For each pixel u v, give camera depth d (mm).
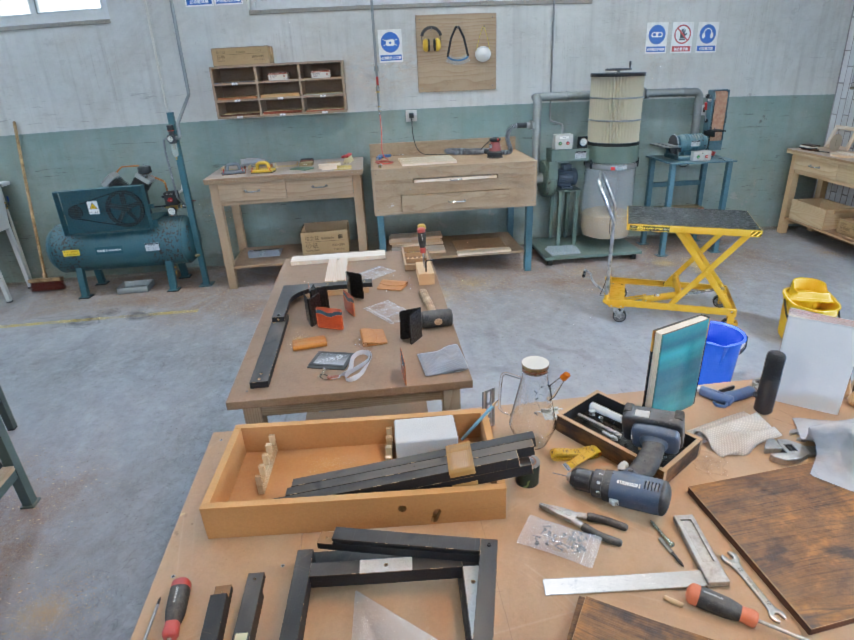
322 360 1620
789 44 4462
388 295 2070
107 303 4060
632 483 1015
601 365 2953
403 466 1043
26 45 3859
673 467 1090
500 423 1309
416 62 4219
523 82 4367
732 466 1135
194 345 3364
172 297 4115
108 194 3886
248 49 3832
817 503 1007
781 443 1168
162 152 4276
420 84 4272
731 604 814
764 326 3293
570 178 4487
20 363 3230
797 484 1055
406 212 4012
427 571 873
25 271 4377
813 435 1122
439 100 4354
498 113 4446
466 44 4152
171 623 828
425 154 4418
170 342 3415
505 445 1039
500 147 4111
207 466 1204
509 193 4021
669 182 4281
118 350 3340
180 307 3929
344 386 1490
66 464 2350
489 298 3854
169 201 4077
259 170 3936
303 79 3955
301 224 4640
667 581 883
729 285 3903
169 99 4126
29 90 3982
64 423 2638
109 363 3190
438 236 4498
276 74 3966
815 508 996
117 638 1594
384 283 2153
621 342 3183
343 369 1568
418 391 1489
